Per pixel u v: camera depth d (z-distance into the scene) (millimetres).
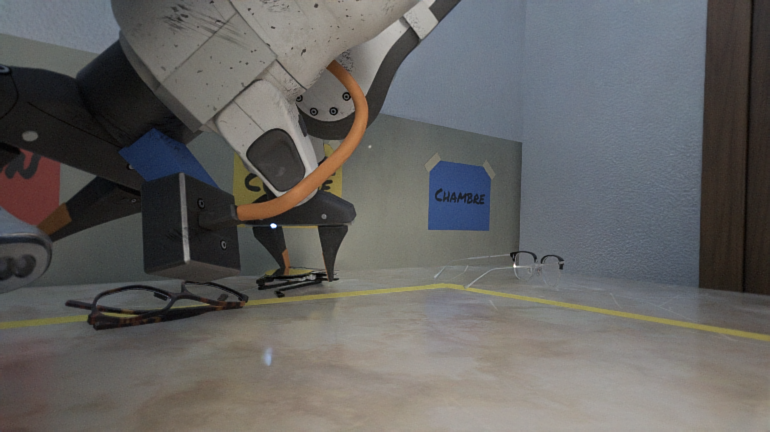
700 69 1027
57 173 661
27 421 223
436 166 1117
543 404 261
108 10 698
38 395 254
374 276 806
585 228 1192
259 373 296
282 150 260
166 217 225
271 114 249
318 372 301
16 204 634
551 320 487
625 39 1137
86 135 252
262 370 302
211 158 791
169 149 245
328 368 310
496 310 532
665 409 261
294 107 285
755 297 709
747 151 955
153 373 292
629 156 1123
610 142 1154
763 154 937
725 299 678
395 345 371
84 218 309
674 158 1056
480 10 1208
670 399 276
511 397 270
